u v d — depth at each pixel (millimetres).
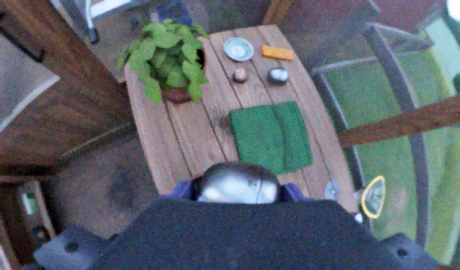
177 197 88
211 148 421
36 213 645
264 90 473
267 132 430
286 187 101
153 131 408
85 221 945
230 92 456
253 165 110
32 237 572
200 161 411
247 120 431
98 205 999
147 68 215
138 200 1067
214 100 446
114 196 1040
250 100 460
